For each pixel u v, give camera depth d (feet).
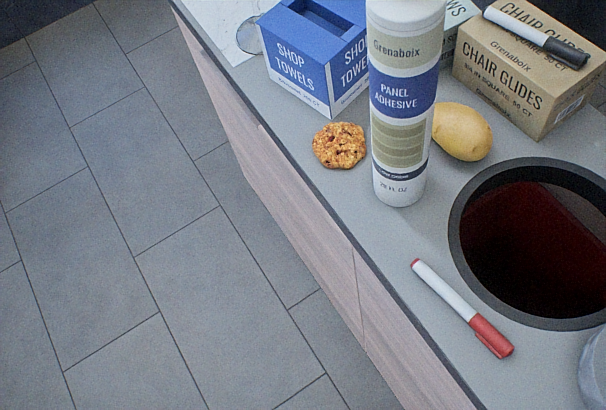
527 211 2.865
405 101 1.545
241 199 5.501
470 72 2.255
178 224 5.453
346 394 4.456
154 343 4.879
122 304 5.105
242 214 5.414
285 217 4.248
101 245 5.449
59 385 4.803
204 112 6.125
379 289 2.535
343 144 2.232
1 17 6.811
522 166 2.120
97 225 5.571
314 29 2.152
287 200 3.636
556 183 2.180
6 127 6.404
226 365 4.699
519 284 3.377
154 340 4.892
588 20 5.657
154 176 5.780
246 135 3.685
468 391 1.781
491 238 3.195
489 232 3.087
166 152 5.917
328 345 4.670
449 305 1.892
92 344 4.950
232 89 2.841
